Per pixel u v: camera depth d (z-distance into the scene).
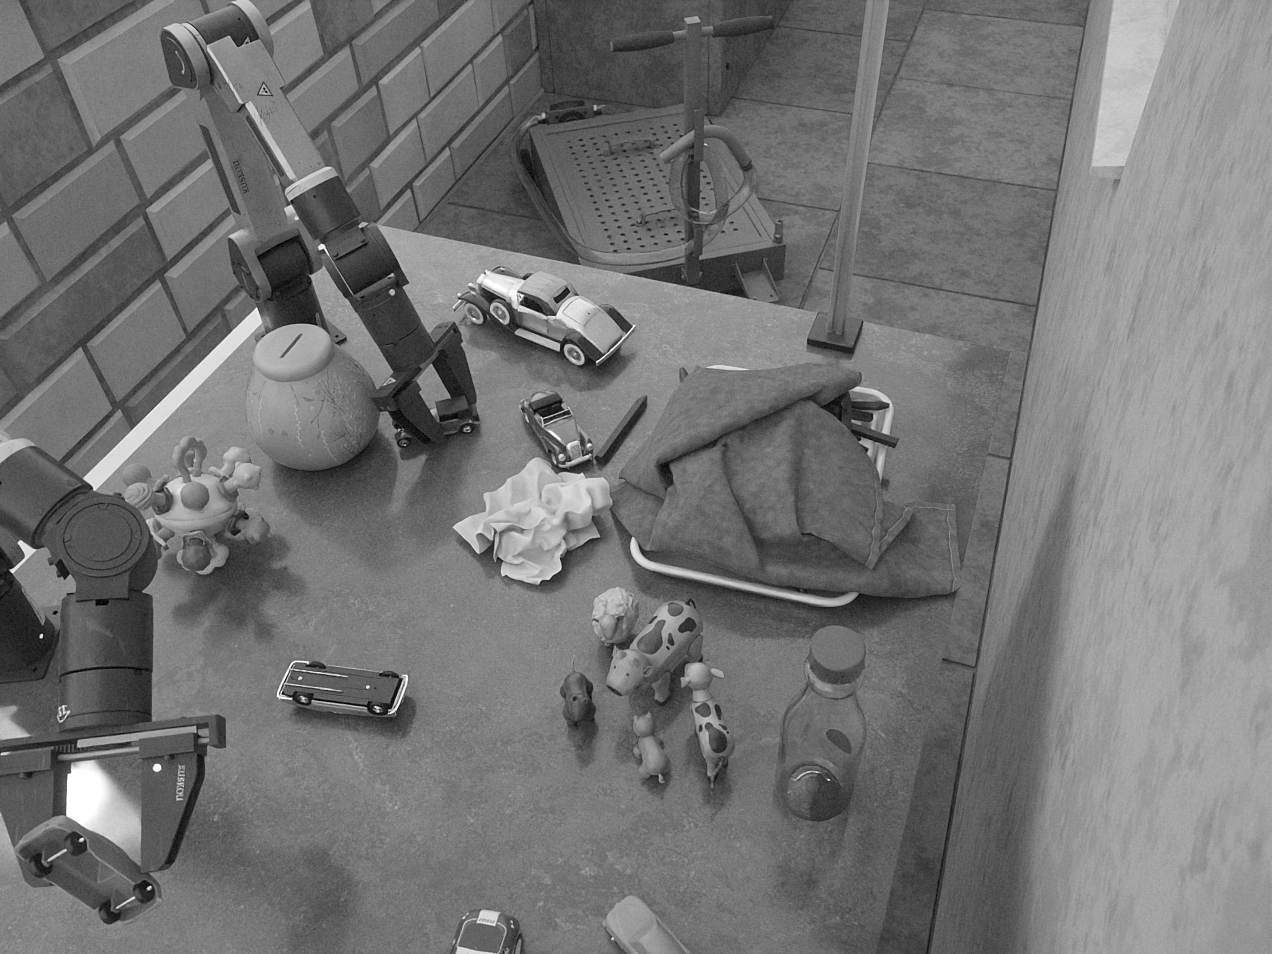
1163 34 1.888
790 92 3.647
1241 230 0.767
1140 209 1.315
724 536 1.032
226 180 1.191
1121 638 0.840
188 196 2.203
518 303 1.341
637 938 0.814
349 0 2.564
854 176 1.184
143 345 2.178
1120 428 1.078
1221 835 0.514
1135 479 0.937
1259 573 0.550
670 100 3.561
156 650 1.052
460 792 0.935
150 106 2.066
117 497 0.740
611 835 0.903
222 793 0.943
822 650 0.763
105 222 2.013
